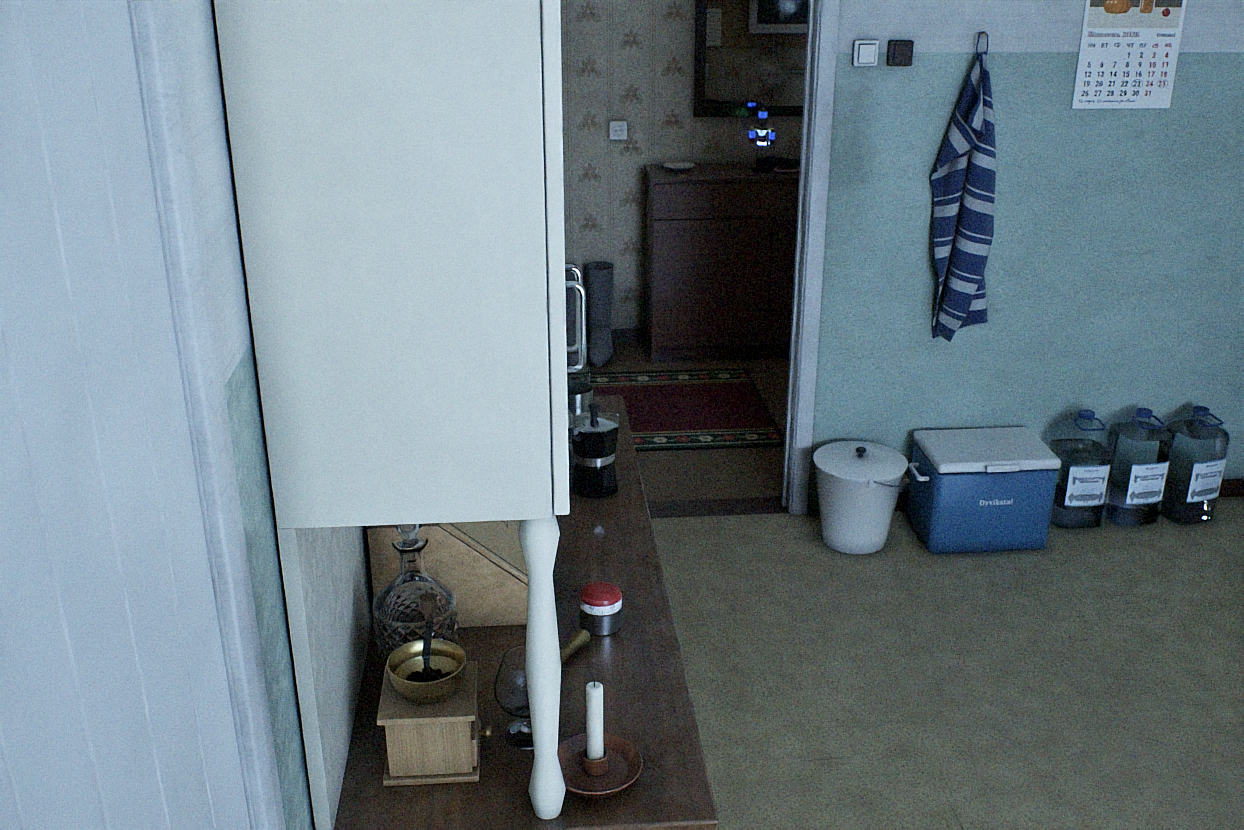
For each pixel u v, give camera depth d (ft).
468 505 4.082
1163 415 12.967
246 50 3.466
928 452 12.136
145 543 2.725
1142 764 9.204
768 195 16.443
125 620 2.571
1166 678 10.232
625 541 6.695
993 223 11.760
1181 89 11.612
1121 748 9.382
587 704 4.730
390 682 4.937
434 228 3.711
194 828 3.025
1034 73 11.436
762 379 16.681
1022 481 11.962
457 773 4.867
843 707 9.883
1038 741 9.469
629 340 18.068
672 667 5.592
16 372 2.058
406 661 4.953
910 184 11.753
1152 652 10.591
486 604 5.861
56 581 2.205
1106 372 12.712
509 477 4.055
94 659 2.380
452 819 4.658
